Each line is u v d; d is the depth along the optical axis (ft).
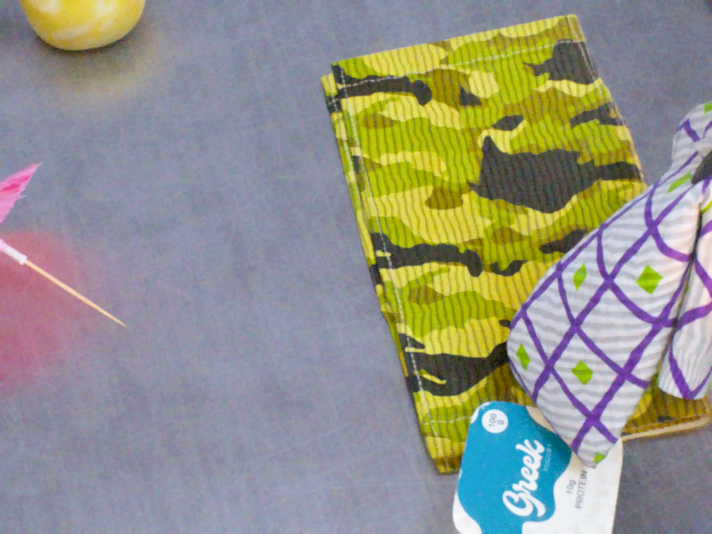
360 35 2.877
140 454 2.523
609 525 2.296
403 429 2.542
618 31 2.881
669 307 2.107
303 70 2.843
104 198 2.728
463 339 2.587
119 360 2.595
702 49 2.863
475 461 2.334
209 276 2.662
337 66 2.821
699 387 2.109
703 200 2.002
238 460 2.519
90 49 2.863
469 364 2.568
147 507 2.485
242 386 2.575
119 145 2.774
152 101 2.814
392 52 2.834
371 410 2.556
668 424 2.534
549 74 2.813
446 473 2.508
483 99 2.790
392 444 2.531
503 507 2.303
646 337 2.134
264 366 2.590
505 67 2.820
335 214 2.714
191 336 2.614
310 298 2.644
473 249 2.660
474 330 2.594
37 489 2.498
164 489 2.498
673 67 2.846
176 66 2.847
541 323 2.276
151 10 2.900
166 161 2.760
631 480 2.505
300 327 2.621
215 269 2.668
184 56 2.856
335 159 2.762
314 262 2.674
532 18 2.893
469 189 2.710
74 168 2.754
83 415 2.552
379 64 2.822
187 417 2.551
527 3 2.908
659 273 2.071
